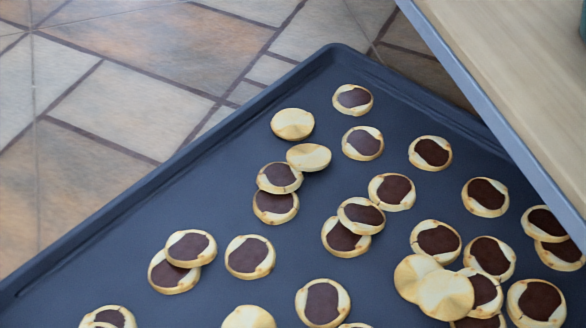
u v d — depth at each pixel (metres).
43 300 0.588
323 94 0.785
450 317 0.553
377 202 0.658
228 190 0.678
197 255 0.602
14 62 0.834
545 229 0.623
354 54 0.807
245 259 0.609
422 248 0.618
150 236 0.637
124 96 0.787
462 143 0.725
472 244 0.621
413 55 0.841
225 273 0.607
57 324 0.571
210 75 0.815
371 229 0.619
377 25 0.888
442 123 0.747
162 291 0.589
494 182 0.675
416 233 0.629
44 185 0.687
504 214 0.655
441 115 0.750
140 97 0.786
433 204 0.664
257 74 0.816
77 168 0.704
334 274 0.606
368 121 0.751
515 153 0.539
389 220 0.650
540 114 0.527
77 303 0.586
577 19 0.620
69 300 0.588
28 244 0.634
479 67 0.570
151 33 0.877
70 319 0.574
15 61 0.835
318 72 0.810
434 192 0.675
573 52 0.584
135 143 0.731
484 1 0.642
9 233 0.643
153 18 0.901
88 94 0.790
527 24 0.614
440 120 0.749
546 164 0.502
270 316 0.567
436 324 0.570
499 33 0.604
